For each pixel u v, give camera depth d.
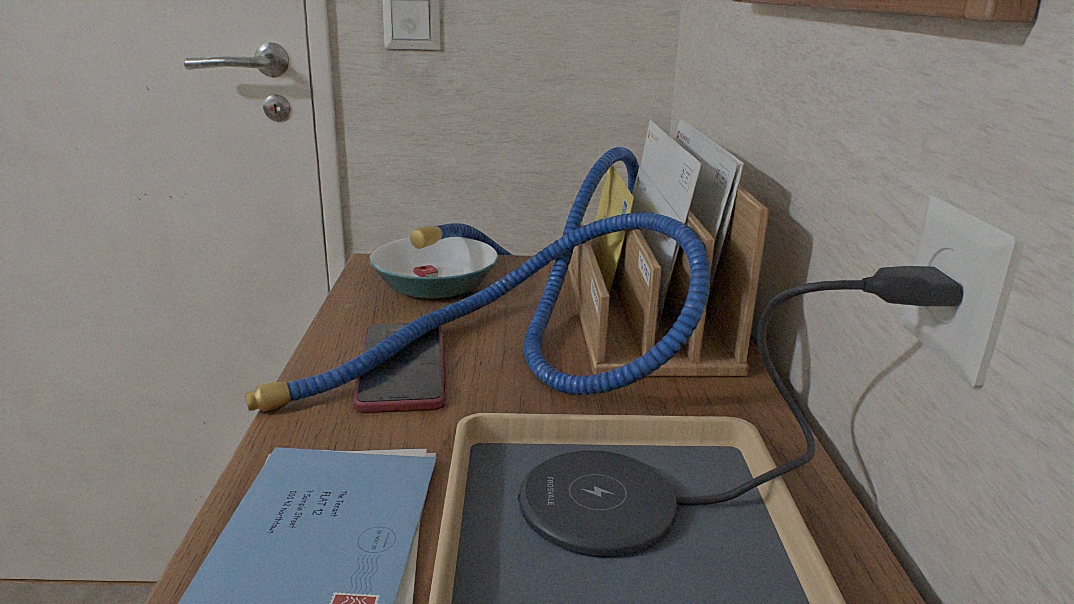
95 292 1.268
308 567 0.415
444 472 0.512
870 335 0.519
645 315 0.635
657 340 0.685
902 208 0.478
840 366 0.567
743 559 0.428
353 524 0.450
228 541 0.433
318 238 1.240
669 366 0.641
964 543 0.406
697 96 1.018
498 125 1.184
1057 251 0.338
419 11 1.103
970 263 0.391
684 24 1.098
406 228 1.247
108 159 1.181
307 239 1.240
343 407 0.588
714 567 0.421
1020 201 0.364
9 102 1.142
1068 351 0.331
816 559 0.400
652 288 0.615
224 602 0.390
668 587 0.407
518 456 0.518
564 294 0.814
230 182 1.200
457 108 1.173
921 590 0.448
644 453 0.525
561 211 1.241
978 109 0.398
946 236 0.413
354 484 0.486
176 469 1.411
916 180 0.461
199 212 1.218
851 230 0.551
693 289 0.569
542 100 1.171
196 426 1.375
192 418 1.369
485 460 0.513
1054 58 0.340
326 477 0.492
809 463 0.530
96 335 1.300
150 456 1.399
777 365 0.702
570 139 1.195
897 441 0.480
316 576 0.409
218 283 1.267
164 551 1.487
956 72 0.418
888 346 0.494
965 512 0.406
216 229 1.230
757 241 0.602
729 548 0.436
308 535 0.439
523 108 1.175
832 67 0.585
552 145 1.199
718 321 0.703
